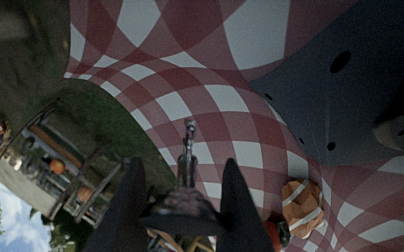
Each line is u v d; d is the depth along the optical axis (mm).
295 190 65
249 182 118
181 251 3186
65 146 1509
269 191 107
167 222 51
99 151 1470
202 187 180
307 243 104
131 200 51
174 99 75
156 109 96
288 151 50
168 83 57
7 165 751
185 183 55
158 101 84
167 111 93
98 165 2457
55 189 3747
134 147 1425
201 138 107
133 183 51
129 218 52
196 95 61
